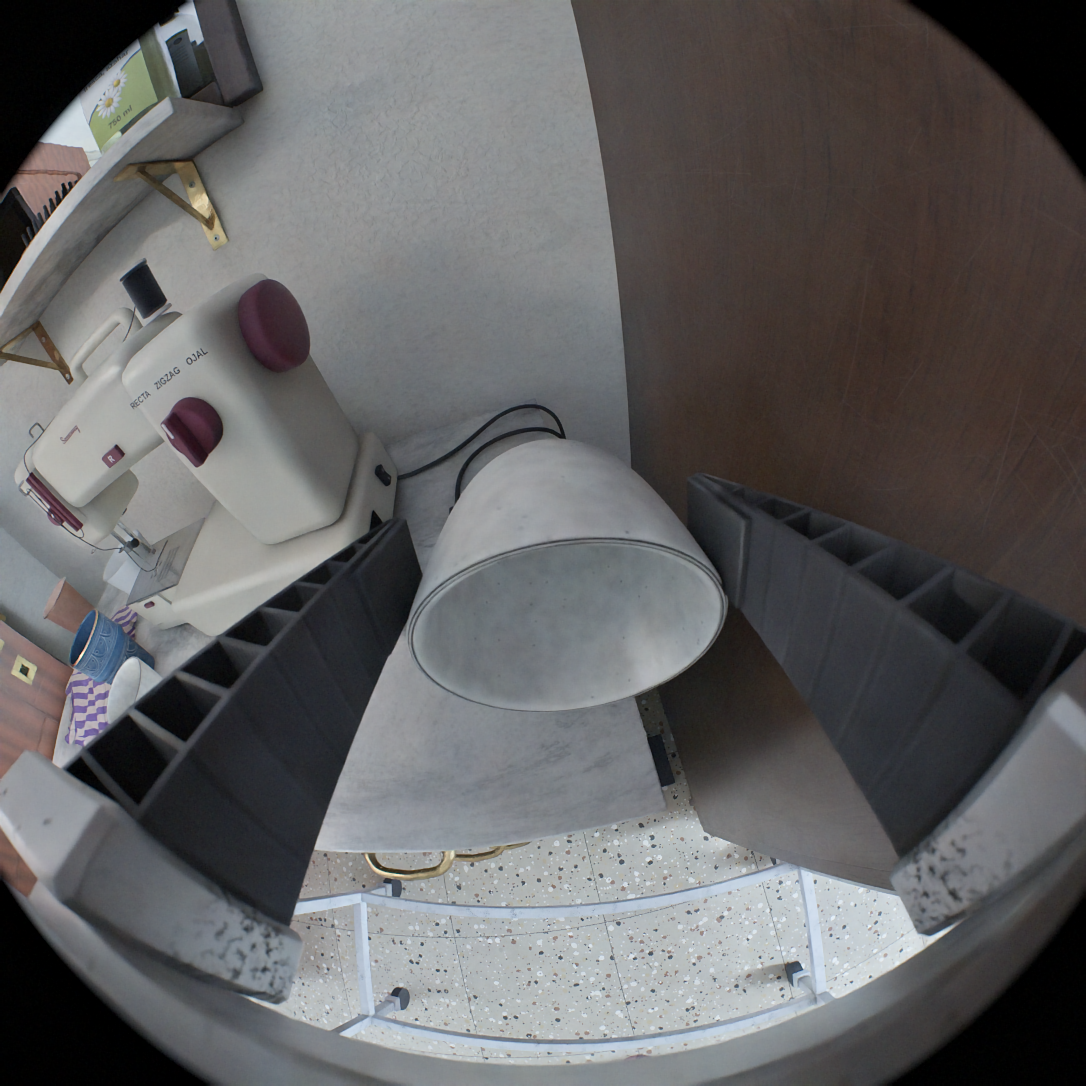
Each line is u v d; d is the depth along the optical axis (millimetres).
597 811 199
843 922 488
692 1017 431
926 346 89
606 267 380
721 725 460
